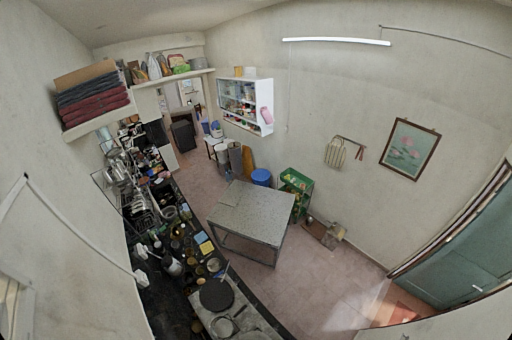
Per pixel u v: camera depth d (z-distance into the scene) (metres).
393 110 1.102
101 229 0.655
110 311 0.359
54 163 0.443
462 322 0.264
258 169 3.033
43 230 0.266
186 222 1.756
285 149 2.427
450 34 0.516
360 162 1.558
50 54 0.484
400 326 0.674
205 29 2.579
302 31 1.398
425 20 0.600
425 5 0.543
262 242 1.571
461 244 0.789
